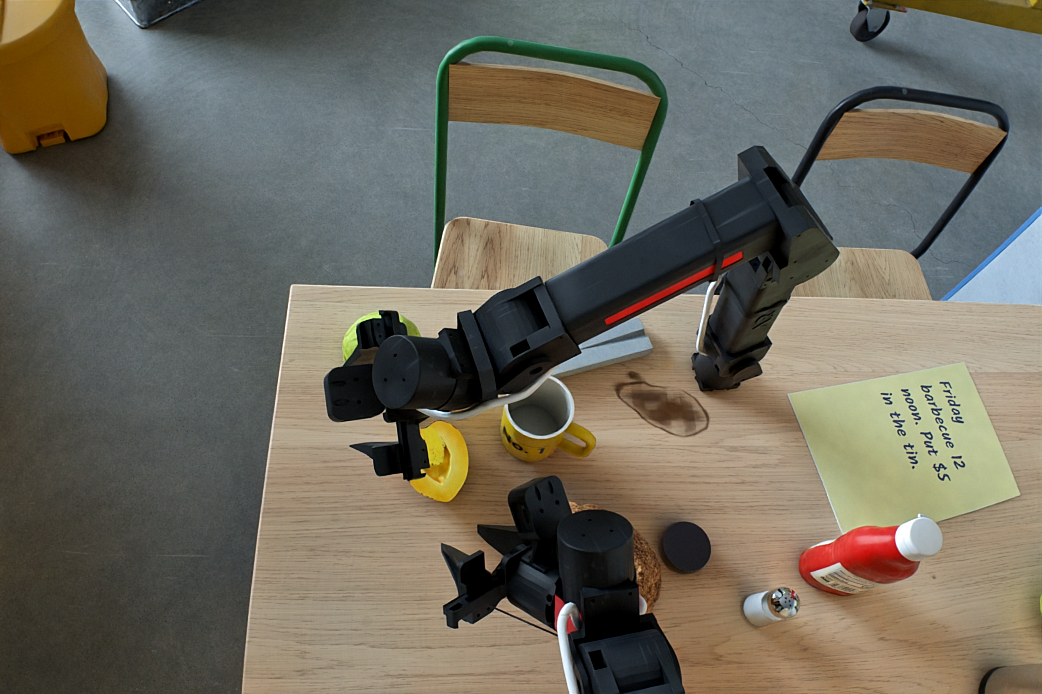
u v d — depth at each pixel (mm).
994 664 817
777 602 751
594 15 2387
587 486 873
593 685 506
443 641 776
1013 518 912
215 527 1507
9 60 1593
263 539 805
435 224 1424
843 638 820
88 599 1406
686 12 2447
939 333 1036
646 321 992
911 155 1280
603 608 548
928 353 1018
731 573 843
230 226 1854
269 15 2228
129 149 1934
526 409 905
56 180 1864
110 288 1736
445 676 760
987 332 1048
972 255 2088
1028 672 736
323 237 1870
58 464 1525
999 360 1027
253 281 1788
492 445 884
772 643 811
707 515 873
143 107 2007
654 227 572
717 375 911
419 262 1867
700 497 882
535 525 600
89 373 1630
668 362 965
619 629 556
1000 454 953
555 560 624
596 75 2256
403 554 813
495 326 584
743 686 786
